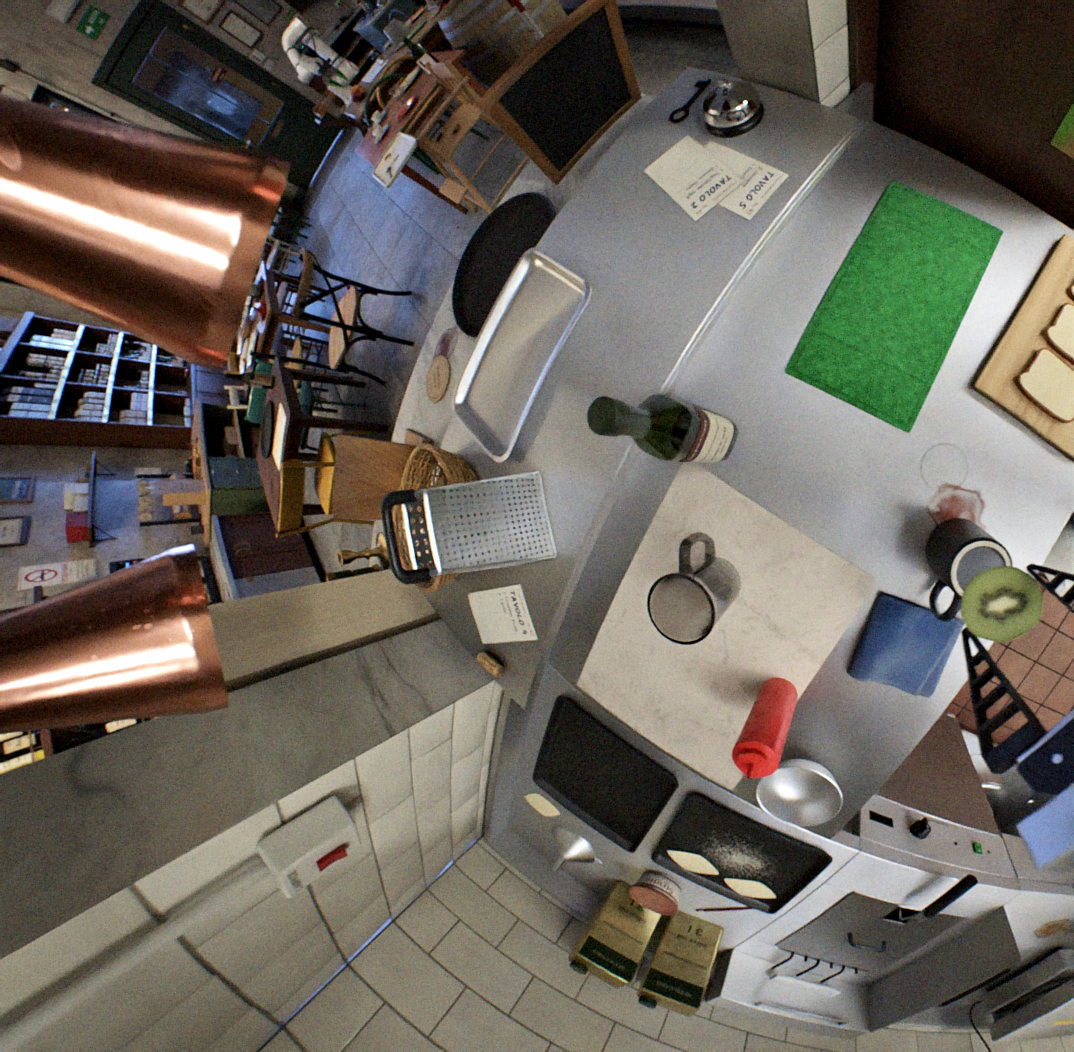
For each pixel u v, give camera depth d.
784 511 0.556
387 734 0.208
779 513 0.556
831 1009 0.404
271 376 0.690
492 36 0.891
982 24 0.341
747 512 0.554
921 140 0.623
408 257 1.508
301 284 0.624
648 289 0.454
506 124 0.335
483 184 1.518
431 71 0.670
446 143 0.940
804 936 0.516
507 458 0.430
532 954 0.261
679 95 0.466
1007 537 0.554
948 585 0.444
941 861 0.573
